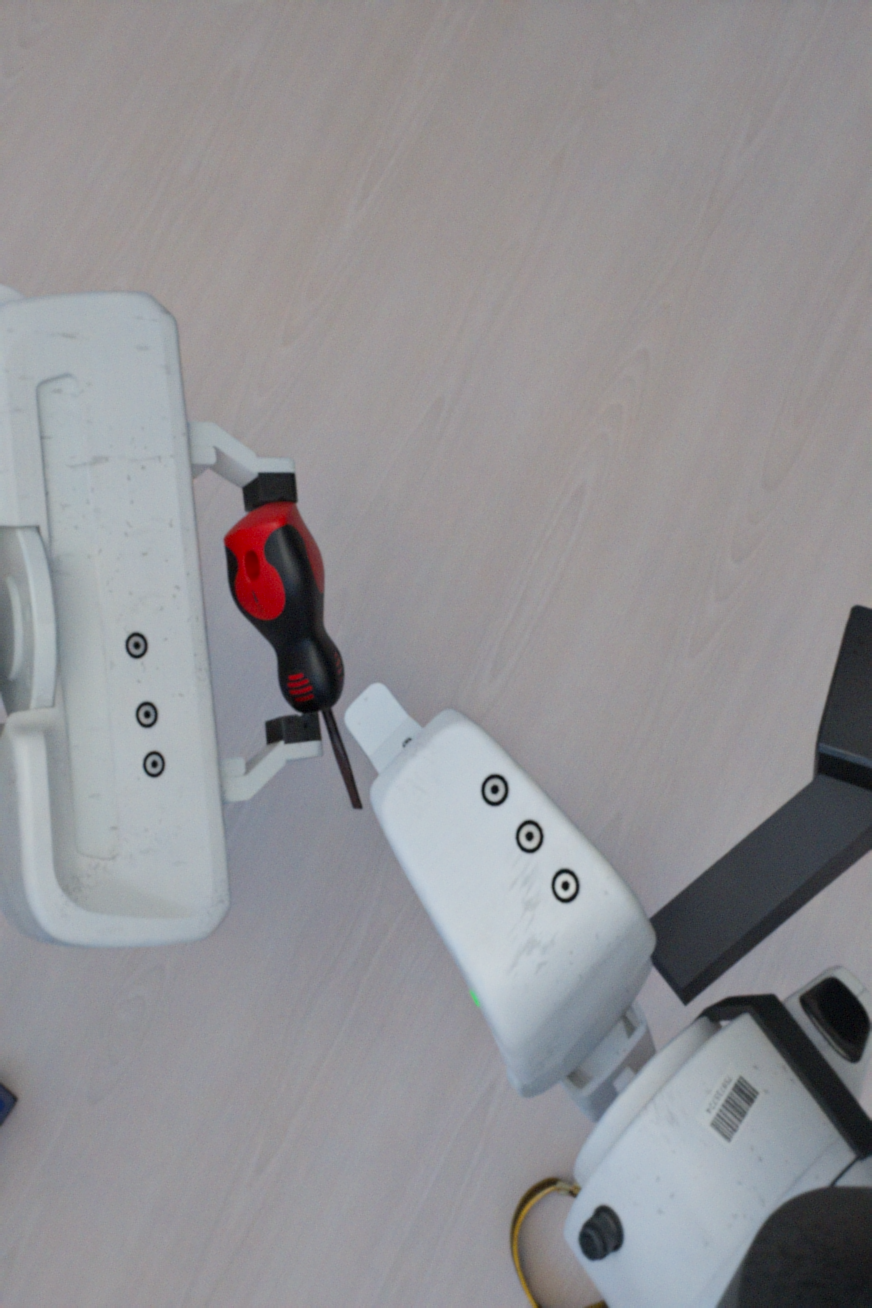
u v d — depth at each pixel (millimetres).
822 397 875
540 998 365
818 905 826
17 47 911
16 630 452
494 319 883
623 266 889
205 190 897
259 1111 807
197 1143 804
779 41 913
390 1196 800
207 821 475
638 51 912
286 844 831
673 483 866
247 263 889
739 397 875
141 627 472
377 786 383
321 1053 812
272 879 828
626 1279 388
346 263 889
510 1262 794
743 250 891
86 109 905
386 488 866
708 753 840
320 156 900
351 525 862
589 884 364
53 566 461
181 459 487
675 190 897
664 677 847
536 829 367
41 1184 801
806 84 908
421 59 911
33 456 459
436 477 867
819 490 866
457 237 892
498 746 377
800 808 439
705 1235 373
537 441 871
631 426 872
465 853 367
